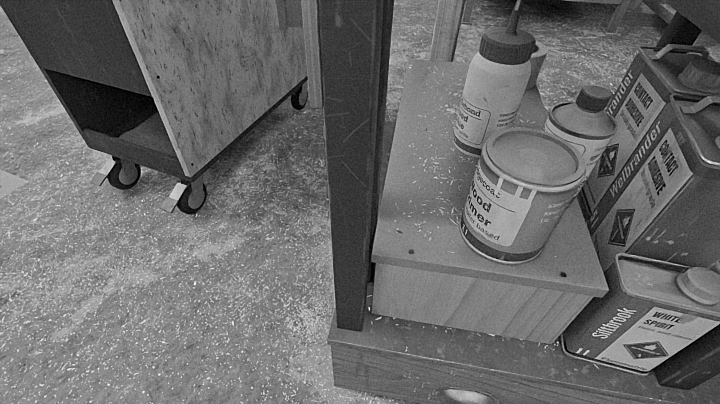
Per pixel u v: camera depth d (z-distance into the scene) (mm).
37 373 744
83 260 942
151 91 769
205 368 755
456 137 618
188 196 1005
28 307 847
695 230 487
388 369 595
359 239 405
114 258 947
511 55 495
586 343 507
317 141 1321
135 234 1005
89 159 1233
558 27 2152
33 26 782
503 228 421
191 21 796
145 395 717
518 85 520
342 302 507
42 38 797
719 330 430
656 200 504
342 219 386
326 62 269
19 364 756
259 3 983
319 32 258
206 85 891
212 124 949
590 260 465
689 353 467
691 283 412
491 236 438
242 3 924
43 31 780
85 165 1211
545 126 481
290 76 1232
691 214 474
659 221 497
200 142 927
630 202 573
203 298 869
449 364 538
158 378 740
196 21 809
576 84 1652
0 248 966
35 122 1386
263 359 769
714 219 468
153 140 1014
